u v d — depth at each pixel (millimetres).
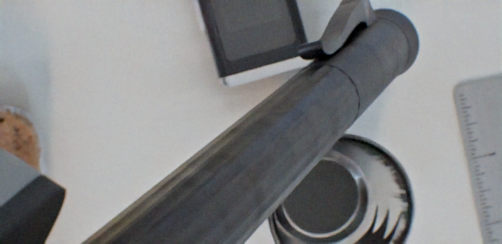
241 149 116
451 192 463
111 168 453
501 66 464
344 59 155
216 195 105
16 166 78
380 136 460
